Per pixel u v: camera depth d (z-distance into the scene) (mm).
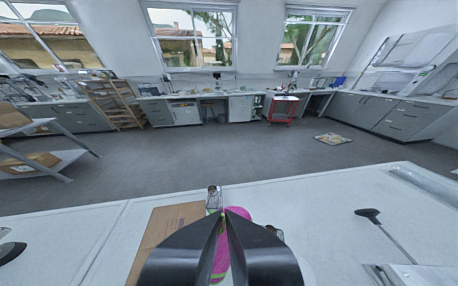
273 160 1725
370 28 2586
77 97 2228
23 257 288
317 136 2339
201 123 2912
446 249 287
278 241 53
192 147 2071
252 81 2986
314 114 3351
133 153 1944
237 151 1940
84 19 1901
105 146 2153
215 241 80
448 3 1761
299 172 1509
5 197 1270
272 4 2107
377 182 462
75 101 2099
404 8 2133
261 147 2031
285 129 2655
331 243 301
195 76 2675
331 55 2846
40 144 2261
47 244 310
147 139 2359
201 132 2597
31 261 282
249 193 430
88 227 343
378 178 479
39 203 1202
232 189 446
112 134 2590
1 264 272
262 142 2177
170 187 1344
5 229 279
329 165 1611
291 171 1527
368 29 2593
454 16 1735
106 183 1410
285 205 389
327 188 443
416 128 1812
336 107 2895
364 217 353
